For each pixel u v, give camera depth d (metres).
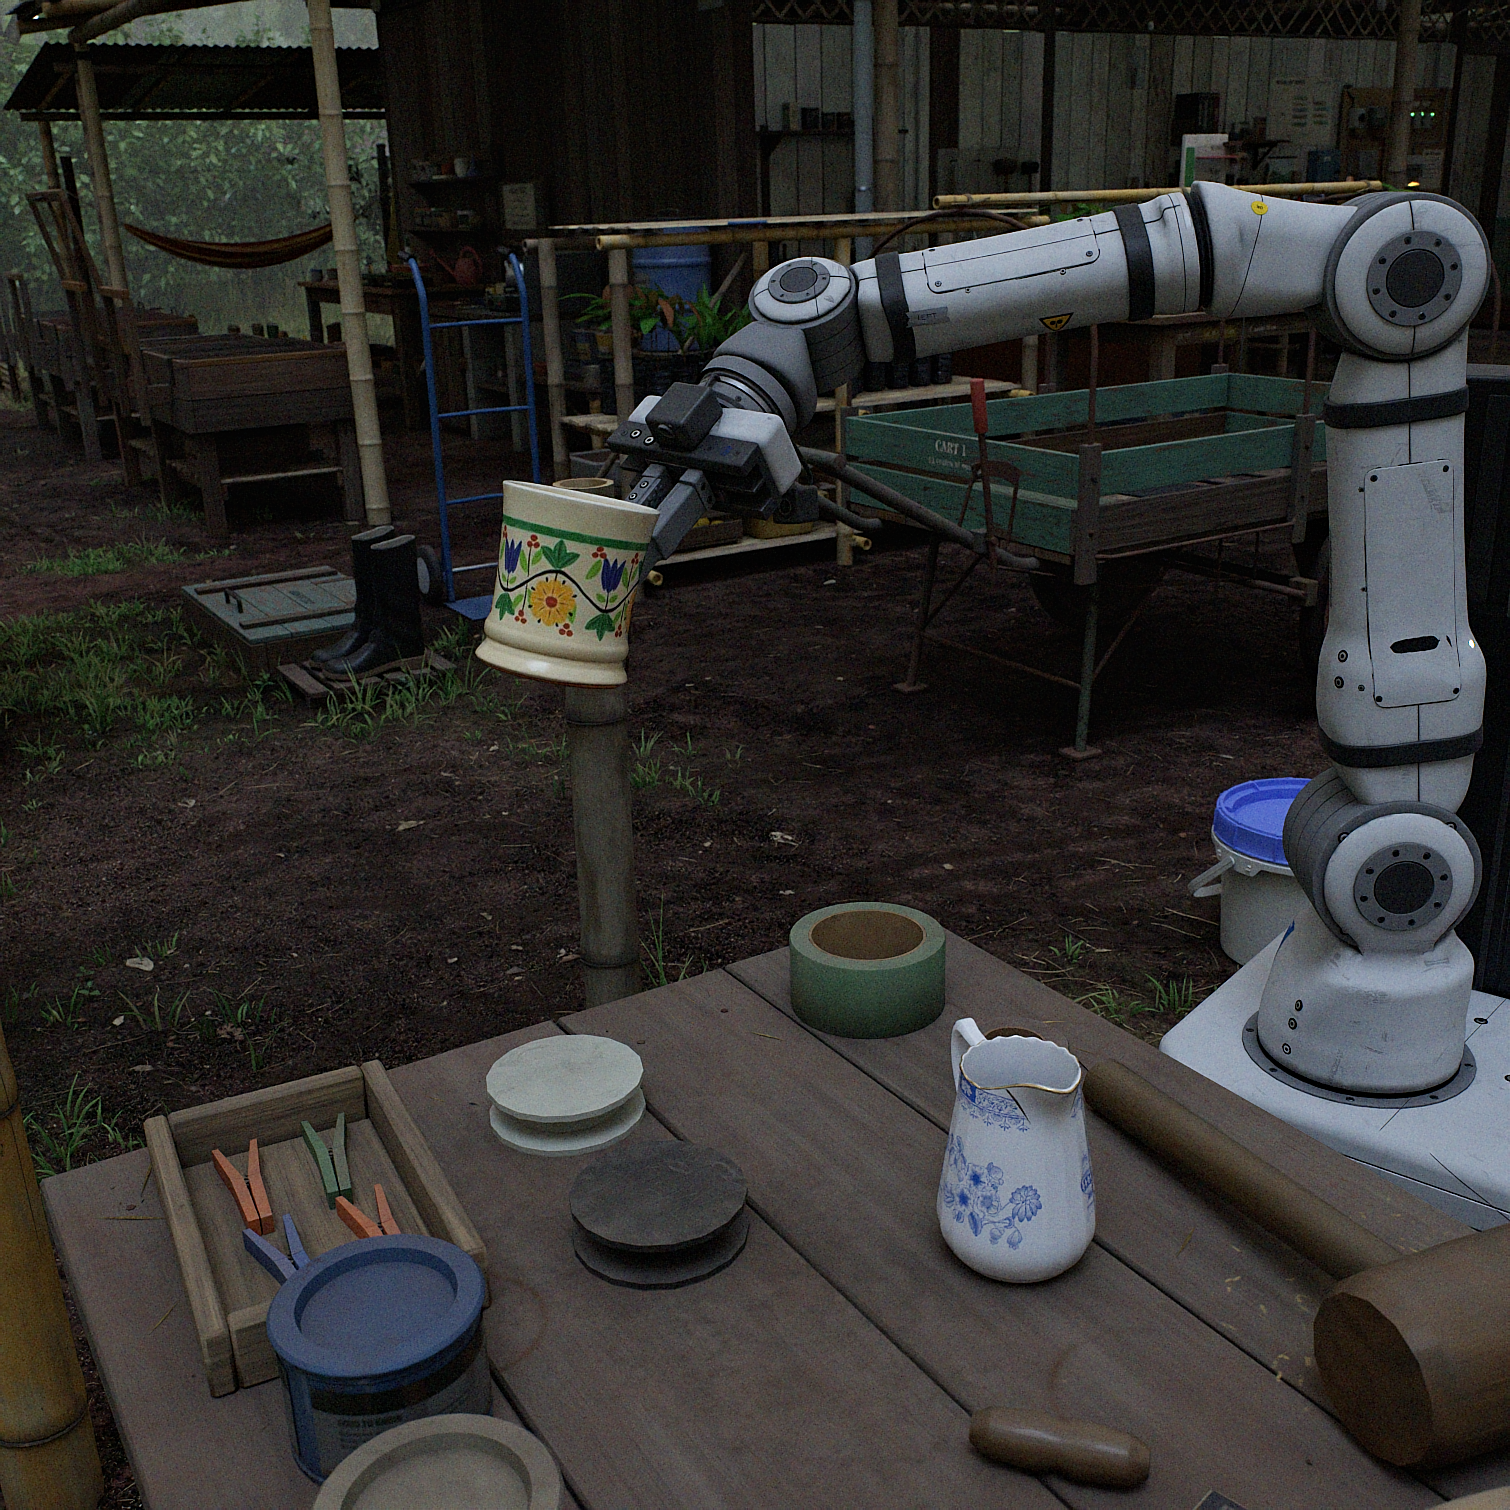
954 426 4.295
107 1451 1.767
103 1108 2.441
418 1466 0.586
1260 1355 0.712
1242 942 2.754
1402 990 1.103
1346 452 1.029
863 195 6.466
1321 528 4.107
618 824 2.375
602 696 2.298
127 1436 0.687
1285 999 1.168
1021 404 4.397
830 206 9.494
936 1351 0.720
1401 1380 0.623
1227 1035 1.224
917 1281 0.766
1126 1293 0.753
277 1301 0.667
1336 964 1.130
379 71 12.315
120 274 10.348
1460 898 1.093
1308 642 3.878
